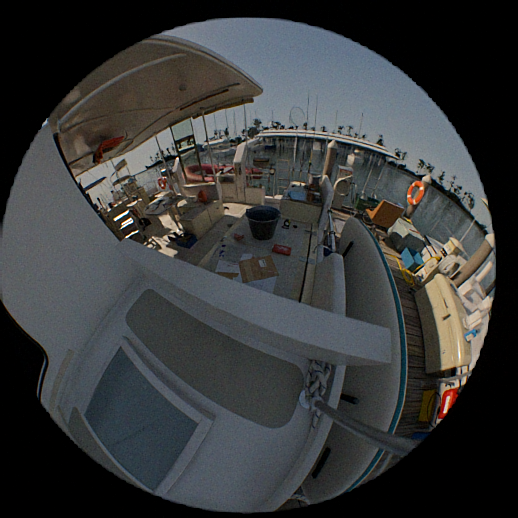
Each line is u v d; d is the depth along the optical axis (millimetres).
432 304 767
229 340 408
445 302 552
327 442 326
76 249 351
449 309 478
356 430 71
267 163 2426
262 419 237
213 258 1082
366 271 848
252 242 1181
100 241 454
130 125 939
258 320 216
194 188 2551
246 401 277
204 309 349
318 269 838
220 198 2567
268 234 1128
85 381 227
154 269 318
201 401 276
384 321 505
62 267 291
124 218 2758
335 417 125
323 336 184
